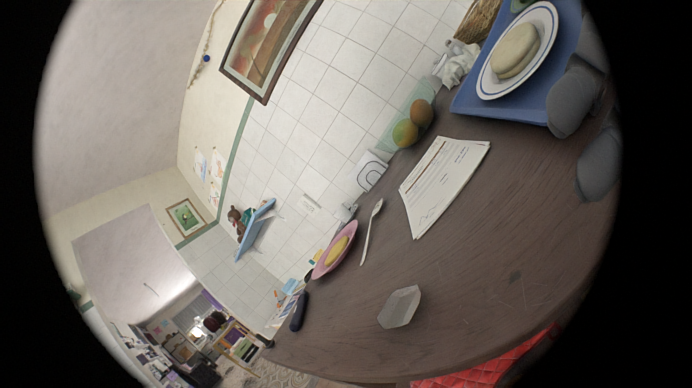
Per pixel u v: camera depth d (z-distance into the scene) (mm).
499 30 197
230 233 1341
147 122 950
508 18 169
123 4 273
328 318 192
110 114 577
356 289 208
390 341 84
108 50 358
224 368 1503
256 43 822
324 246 970
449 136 278
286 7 716
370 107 711
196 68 1004
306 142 851
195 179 1376
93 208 488
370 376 58
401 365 54
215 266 1037
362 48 661
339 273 314
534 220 52
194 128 1206
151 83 823
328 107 774
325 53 720
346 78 716
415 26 558
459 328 51
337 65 716
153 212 985
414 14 543
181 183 1406
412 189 293
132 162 931
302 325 227
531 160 76
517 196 78
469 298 64
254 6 773
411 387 100
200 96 1098
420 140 459
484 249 82
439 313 74
